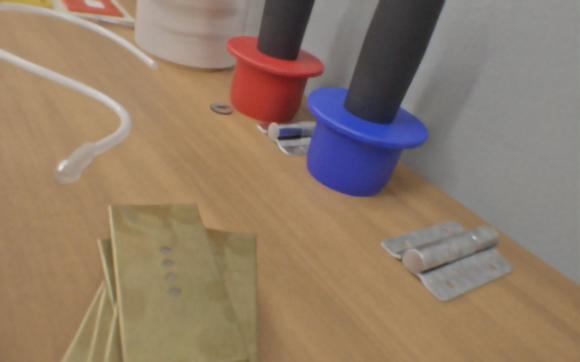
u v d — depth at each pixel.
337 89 0.385
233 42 0.428
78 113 0.357
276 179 0.347
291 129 0.402
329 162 0.345
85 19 0.563
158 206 0.237
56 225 0.246
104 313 0.192
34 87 0.376
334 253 0.286
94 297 0.212
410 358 0.229
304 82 0.432
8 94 0.355
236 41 0.433
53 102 0.362
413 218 0.349
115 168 0.306
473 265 0.311
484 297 0.287
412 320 0.253
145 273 0.195
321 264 0.274
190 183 0.313
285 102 0.428
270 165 0.364
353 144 0.330
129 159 0.320
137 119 0.374
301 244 0.286
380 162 0.338
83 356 0.178
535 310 0.290
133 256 0.202
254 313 0.197
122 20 0.596
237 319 0.191
